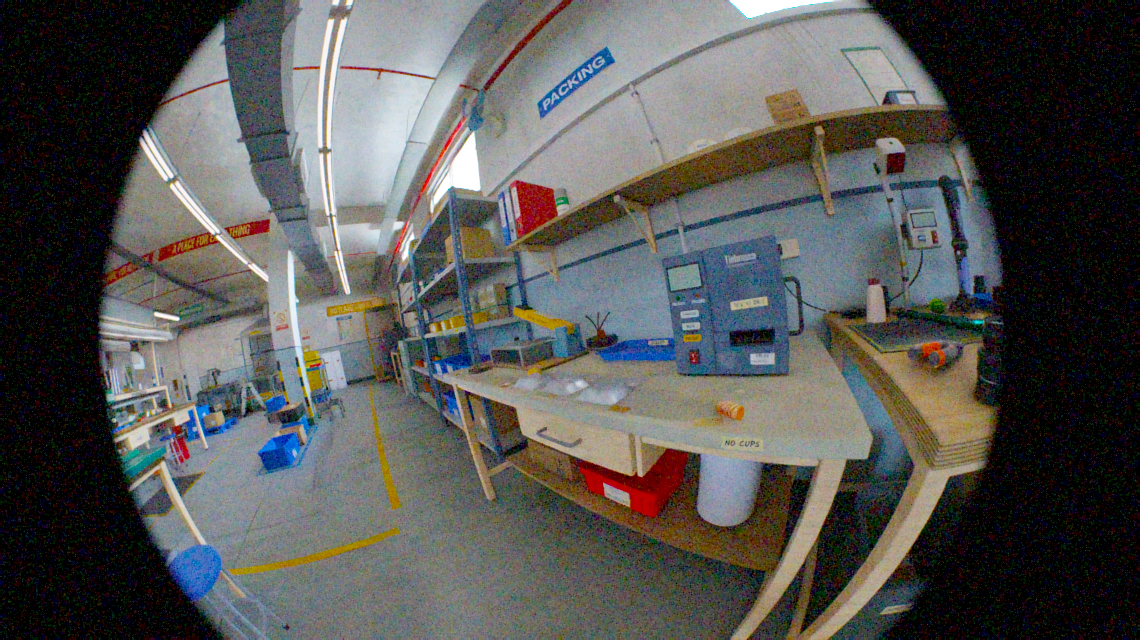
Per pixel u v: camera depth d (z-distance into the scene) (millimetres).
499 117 1559
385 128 1958
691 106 709
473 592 601
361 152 2160
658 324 1067
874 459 374
